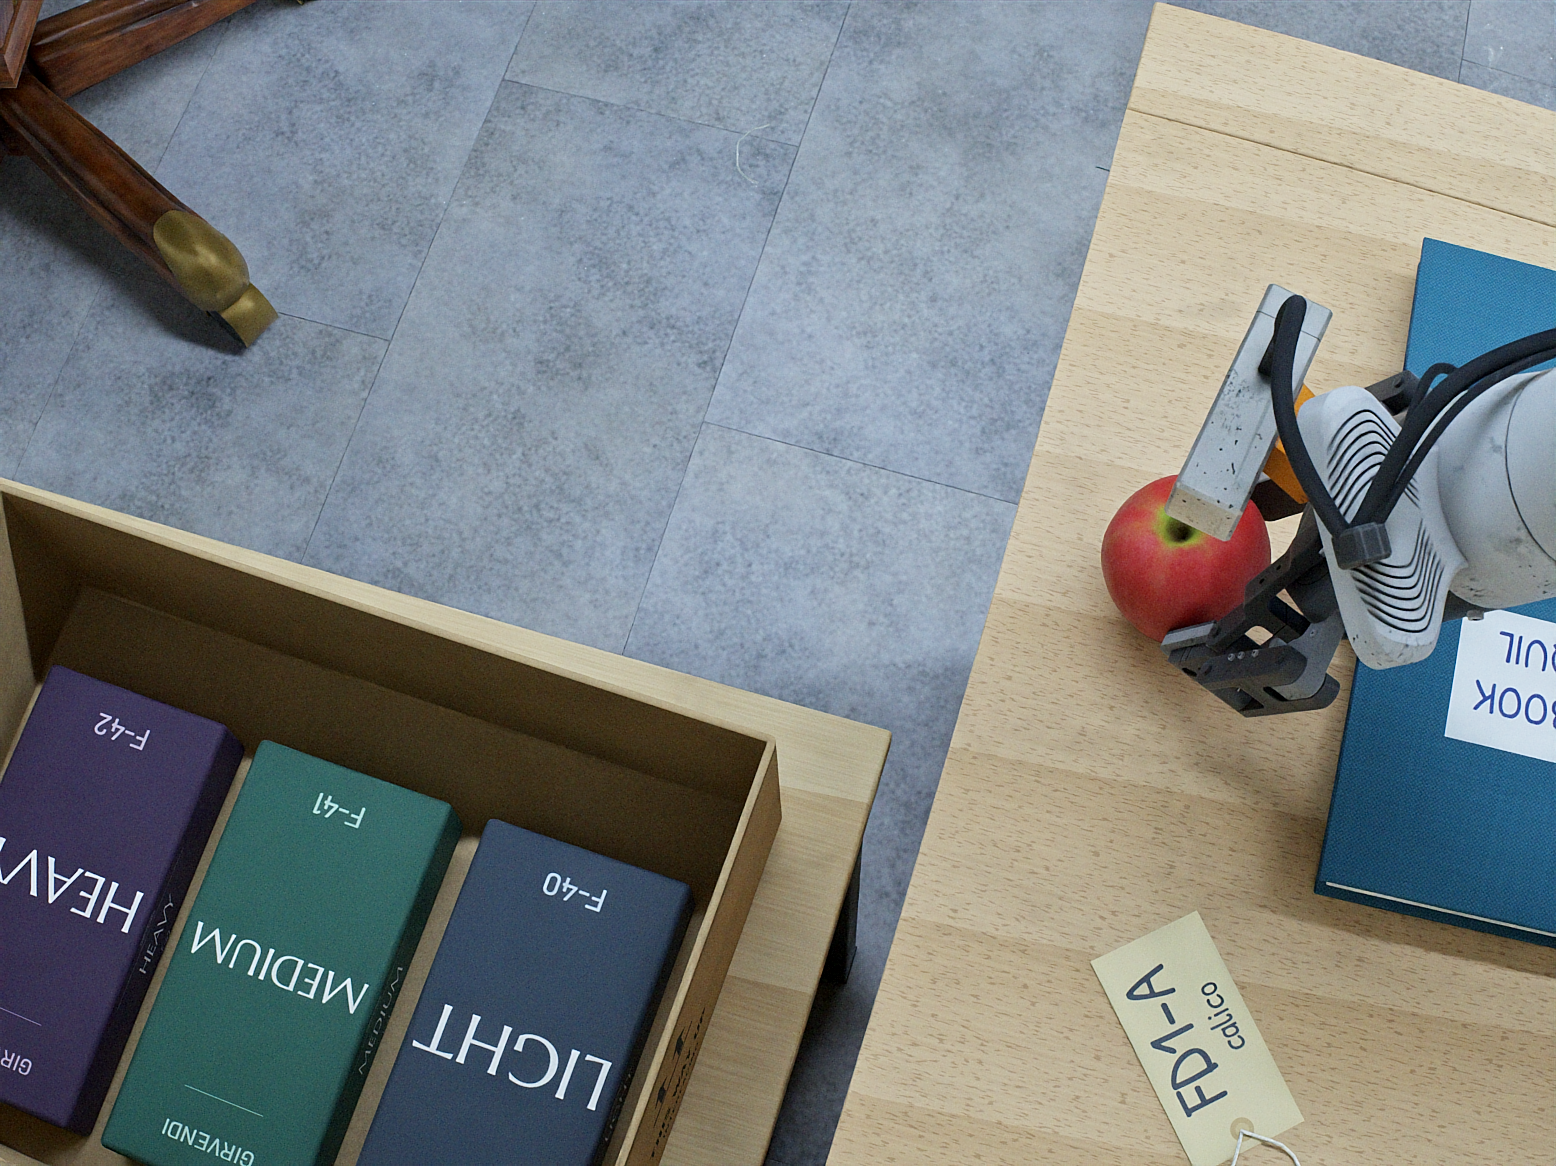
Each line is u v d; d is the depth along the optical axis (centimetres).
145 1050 107.1
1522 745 82.3
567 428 190.8
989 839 84.3
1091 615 87.5
